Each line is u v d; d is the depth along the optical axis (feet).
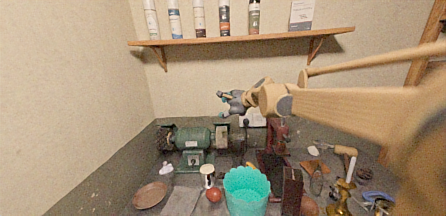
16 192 1.270
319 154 3.269
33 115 1.379
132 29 2.764
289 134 3.463
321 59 2.915
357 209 2.164
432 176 0.221
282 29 2.778
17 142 1.280
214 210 2.222
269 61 2.959
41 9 1.480
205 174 2.466
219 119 3.410
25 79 1.342
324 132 3.411
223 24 2.474
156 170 3.063
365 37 2.776
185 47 2.936
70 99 1.673
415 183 0.240
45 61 1.481
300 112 1.035
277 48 2.880
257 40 2.562
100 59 2.061
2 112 1.210
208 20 2.776
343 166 2.921
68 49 1.682
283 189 1.830
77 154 1.725
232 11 2.718
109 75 2.192
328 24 2.729
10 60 1.265
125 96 2.491
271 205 2.250
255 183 2.428
